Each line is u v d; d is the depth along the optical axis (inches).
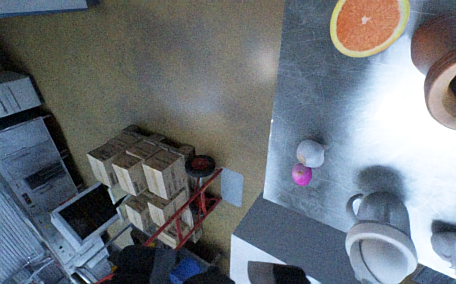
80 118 117.76
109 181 80.45
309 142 15.73
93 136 119.60
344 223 18.68
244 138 66.07
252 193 75.22
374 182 15.77
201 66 62.24
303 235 30.75
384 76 12.68
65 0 63.86
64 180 149.72
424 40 9.00
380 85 12.97
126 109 91.40
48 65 109.13
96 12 74.26
